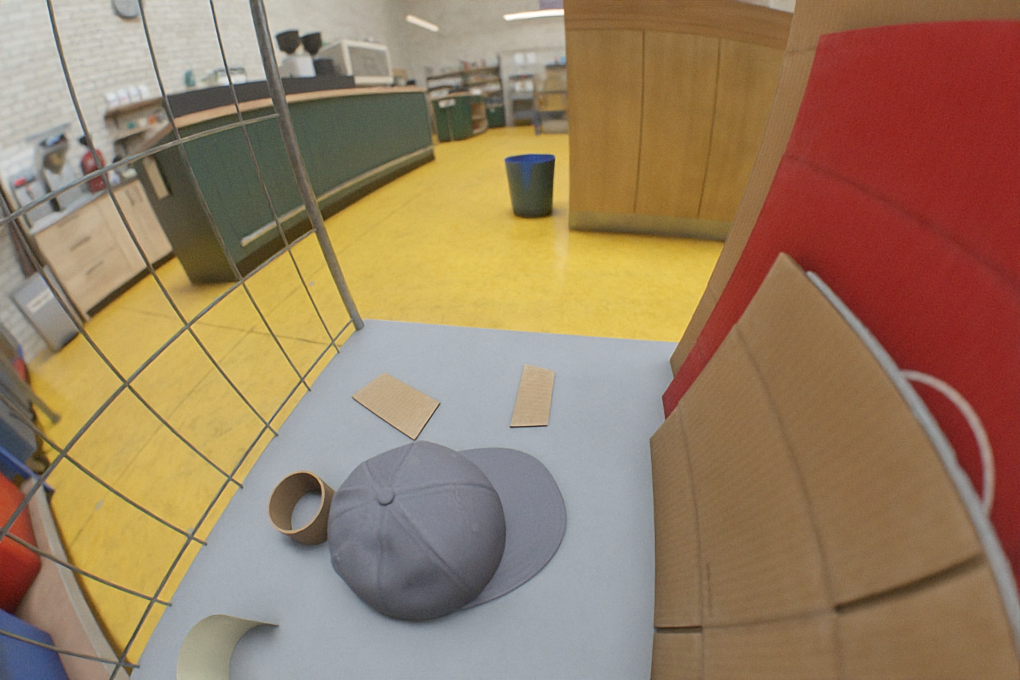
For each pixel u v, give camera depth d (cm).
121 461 55.8
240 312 117.4
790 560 11.0
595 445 37.7
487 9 574.8
